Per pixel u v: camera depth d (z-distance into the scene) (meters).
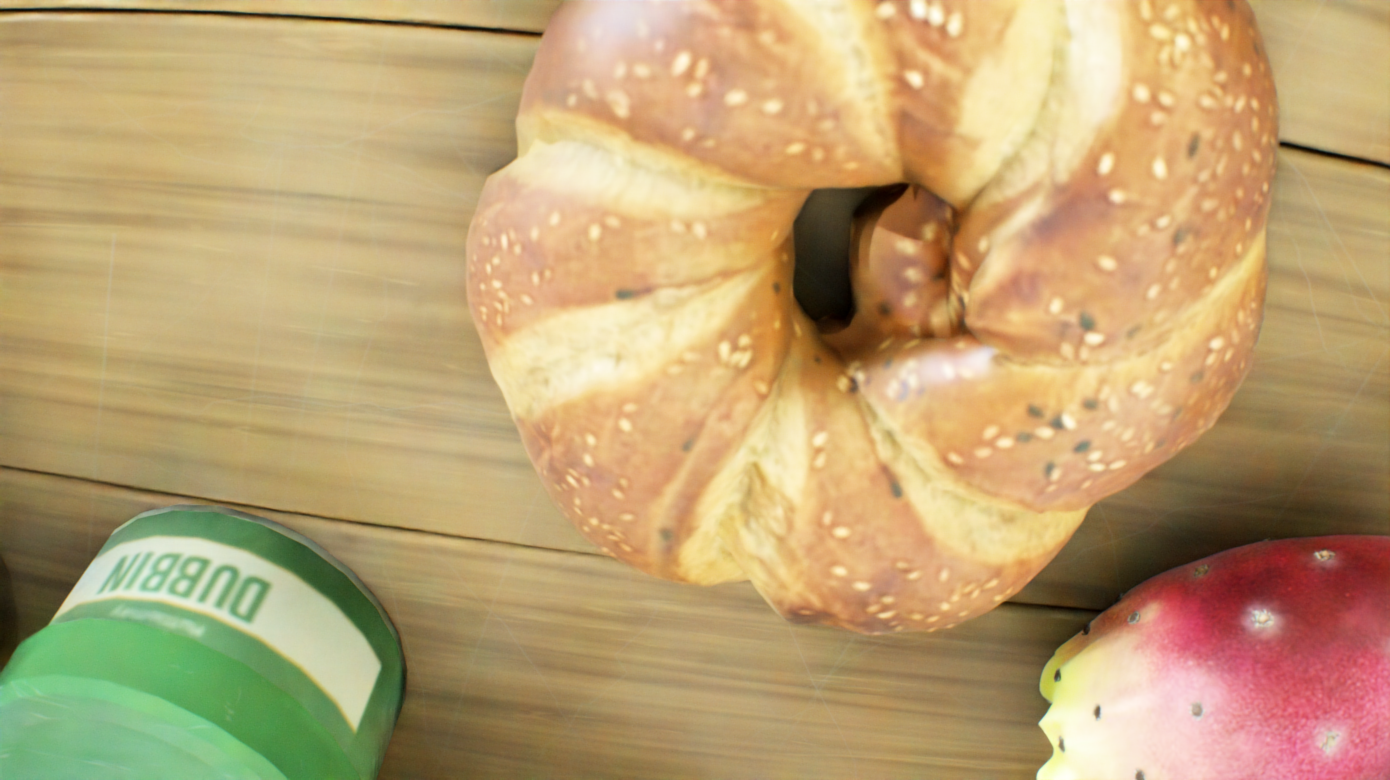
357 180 0.173
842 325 0.167
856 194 0.170
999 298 0.142
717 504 0.159
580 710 0.227
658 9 0.132
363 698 0.202
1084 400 0.145
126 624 0.175
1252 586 0.171
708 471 0.155
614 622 0.214
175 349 0.190
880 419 0.157
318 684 0.191
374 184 0.173
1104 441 0.148
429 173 0.172
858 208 0.163
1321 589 0.166
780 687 0.221
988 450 0.150
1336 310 0.174
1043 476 0.151
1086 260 0.135
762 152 0.136
